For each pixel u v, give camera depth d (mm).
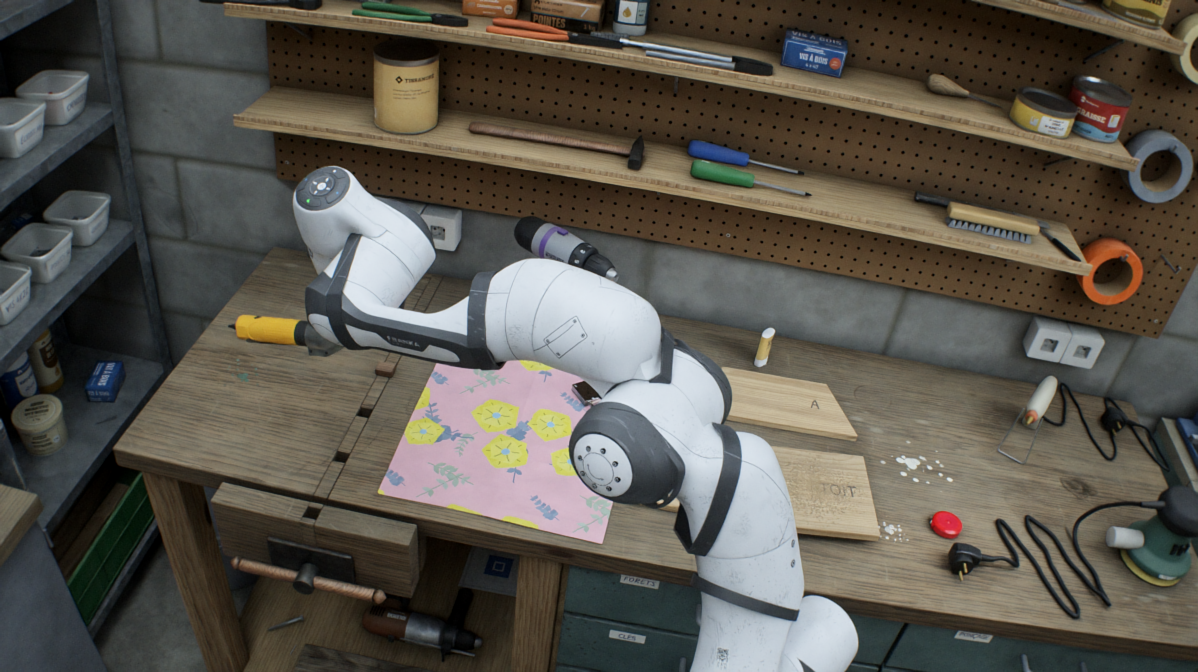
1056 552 1444
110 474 2225
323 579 1351
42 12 1391
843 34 1429
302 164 1718
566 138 1522
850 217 1447
